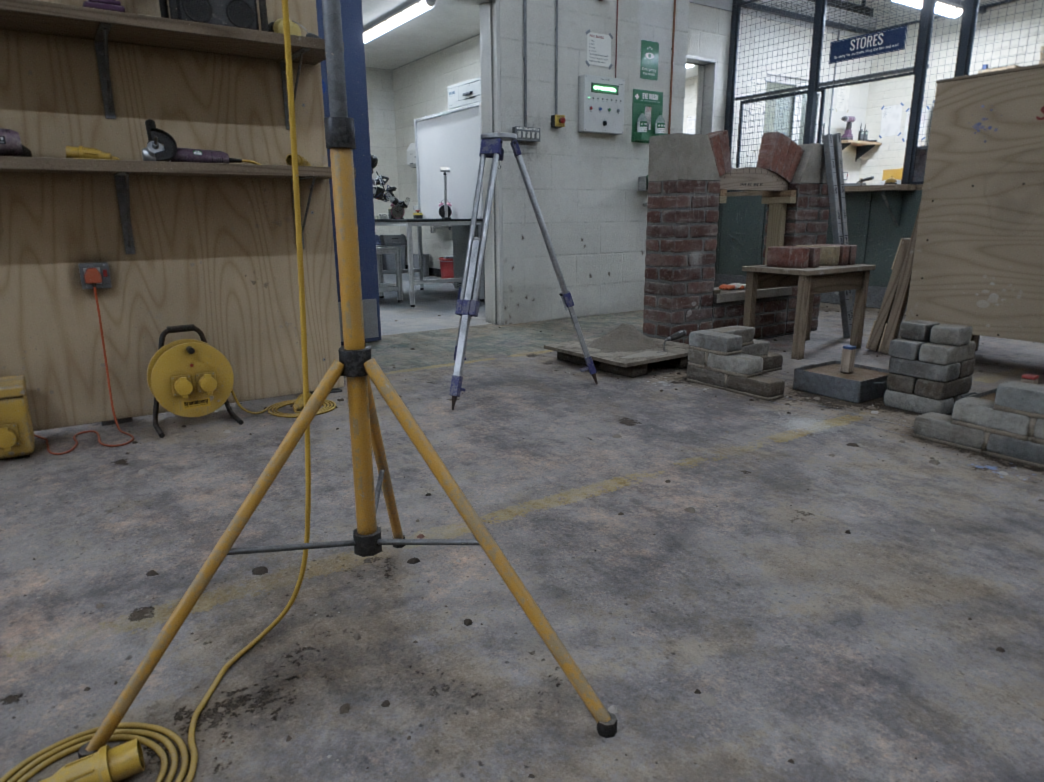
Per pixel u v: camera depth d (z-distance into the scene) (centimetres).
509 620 131.6
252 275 273.3
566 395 294.2
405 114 872.9
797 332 359.0
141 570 151.5
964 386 264.3
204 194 258.2
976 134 312.5
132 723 104.6
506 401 285.5
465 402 284.5
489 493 191.5
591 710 102.4
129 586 145.0
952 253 327.7
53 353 242.3
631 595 139.8
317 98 273.5
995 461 213.0
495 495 190.1
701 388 304.1
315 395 105.2
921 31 495.6
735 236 651.1
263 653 122.3
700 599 138.2
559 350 352.2
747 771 95.7
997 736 101.9
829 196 416.8
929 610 133.9
